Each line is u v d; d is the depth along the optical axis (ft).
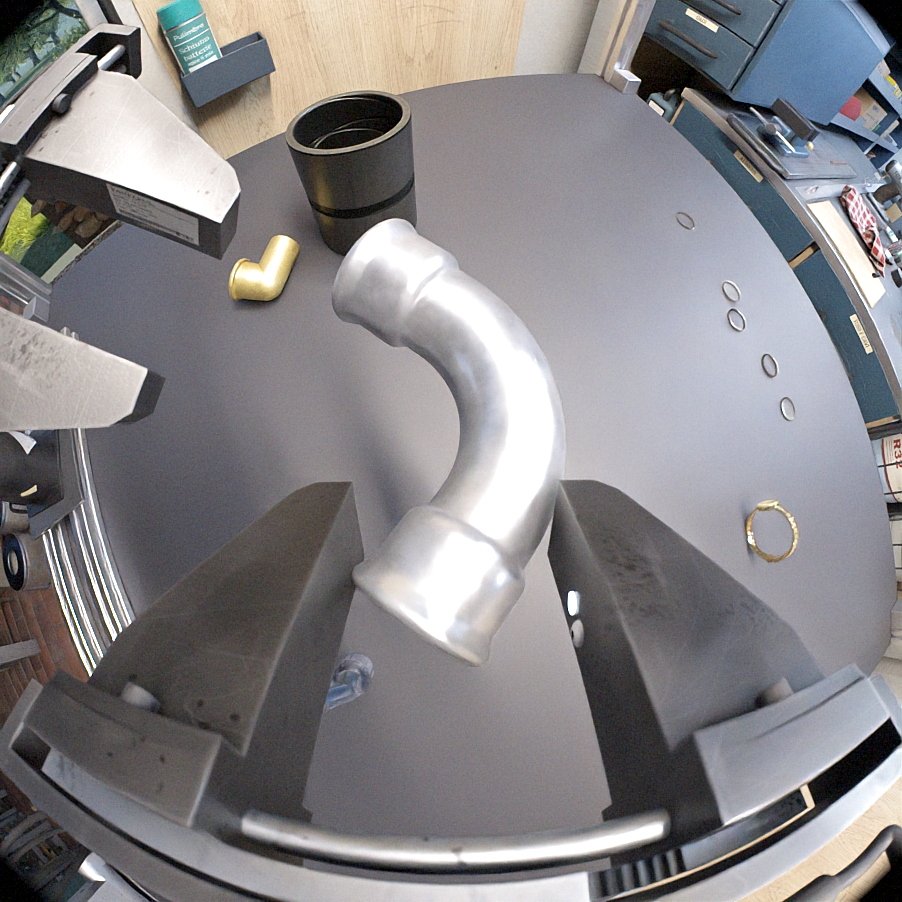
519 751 0.947
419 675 0.982
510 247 1.196
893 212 1.432
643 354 1.151
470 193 1.232
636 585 0.201
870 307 1.358
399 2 1.123
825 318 1.741
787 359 1.186
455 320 0.368
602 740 0.175
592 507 0.278
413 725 0.955
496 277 1.174
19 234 4.090
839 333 1.671
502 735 0.956
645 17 0.920
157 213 0.214
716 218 1.286
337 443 1.076
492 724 0.962
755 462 1.110
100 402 0.195
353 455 1.072
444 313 0.370
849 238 1.446
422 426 1.091
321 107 0.773
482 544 0.289
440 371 0.406
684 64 1.966
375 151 0.748
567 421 1.107
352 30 1.230
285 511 0.279
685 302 1.194
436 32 1.424
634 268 1.205
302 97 1.569
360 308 0.391
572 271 1.190
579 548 0.256
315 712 0.193
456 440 1.088
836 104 1.205
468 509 0.310
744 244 1.273
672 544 0.232
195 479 1.045
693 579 0.199
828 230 1.423
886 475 1.671
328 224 1.012
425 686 0.977
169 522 1.020
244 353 1.111
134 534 1.006
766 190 1.646
